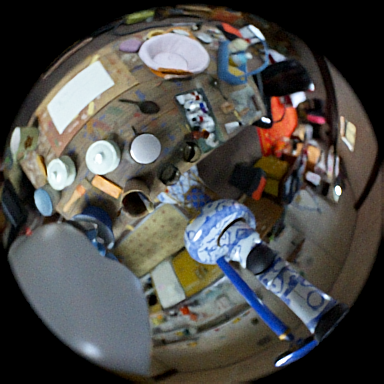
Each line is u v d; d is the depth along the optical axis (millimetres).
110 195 362
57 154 177
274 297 893
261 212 1461
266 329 544
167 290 1341
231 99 387
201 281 1257
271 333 434
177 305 1089
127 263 1488
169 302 1175
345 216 643
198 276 1326
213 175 1485
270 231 1352
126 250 1374
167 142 380
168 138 375
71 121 162
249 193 1300
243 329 732
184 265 1551
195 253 388
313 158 1436
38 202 129
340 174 958
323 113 925
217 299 1337
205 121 372
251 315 873
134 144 235
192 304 1184
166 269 1633
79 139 217
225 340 673
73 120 165
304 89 291
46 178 167
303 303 70
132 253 1446
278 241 1465
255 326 684
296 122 2070
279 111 1522
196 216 373
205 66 195
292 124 1974
